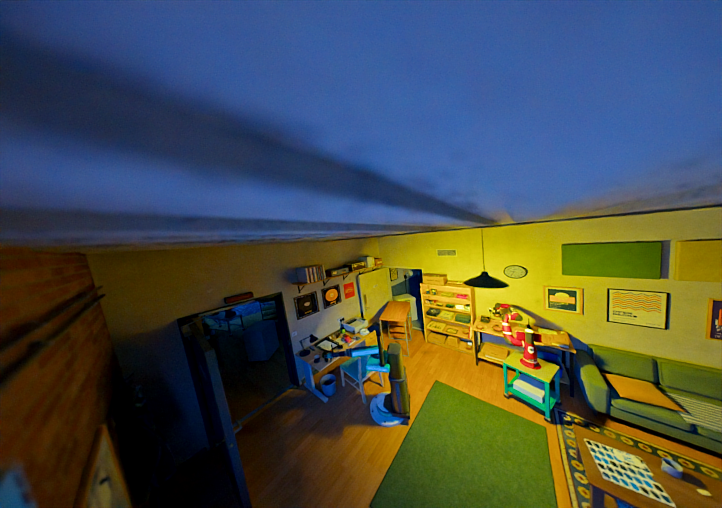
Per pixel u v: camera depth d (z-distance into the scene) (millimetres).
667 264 2126
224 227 635
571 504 1474
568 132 125
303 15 93
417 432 2102
